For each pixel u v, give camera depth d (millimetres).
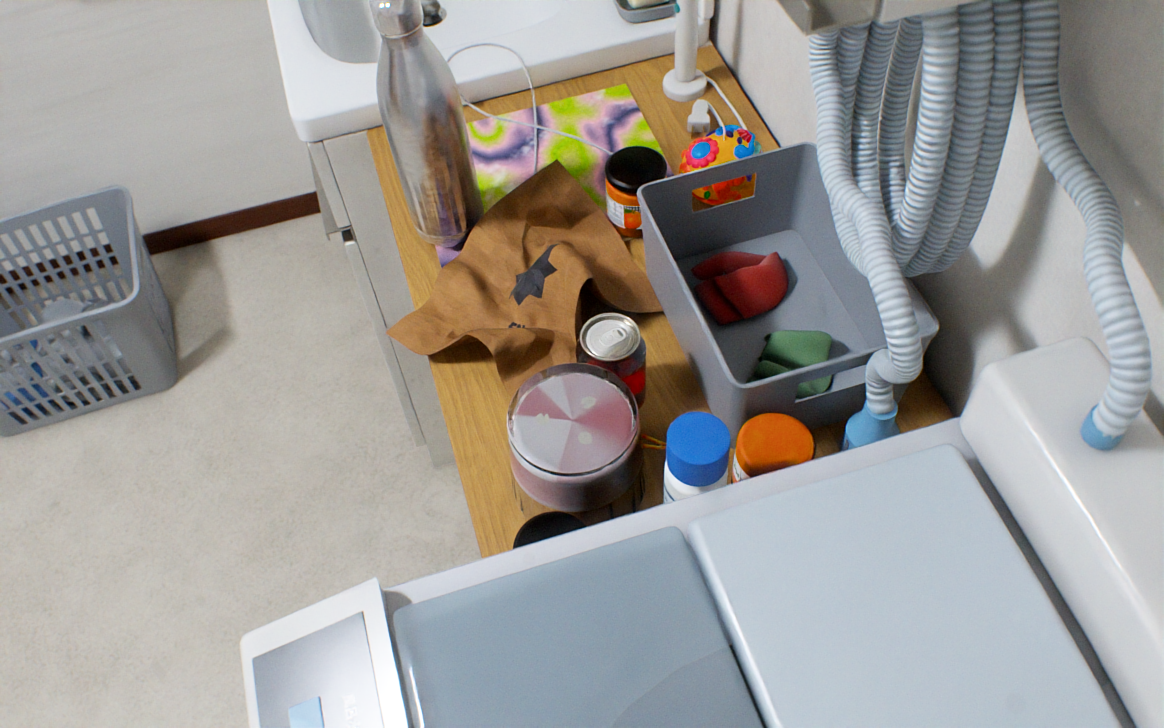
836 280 1030
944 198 715
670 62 1289
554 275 1034
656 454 944
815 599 617
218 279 2217
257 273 2219
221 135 2096
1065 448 602
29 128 1952
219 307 2168
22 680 1690
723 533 647
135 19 1848
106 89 1939
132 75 1933
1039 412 619
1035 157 732
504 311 1060
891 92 850
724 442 762
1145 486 583
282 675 633
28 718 1648
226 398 2020
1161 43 574
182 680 1675
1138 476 587
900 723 569
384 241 1405
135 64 1918
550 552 675
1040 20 628
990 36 632
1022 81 722
